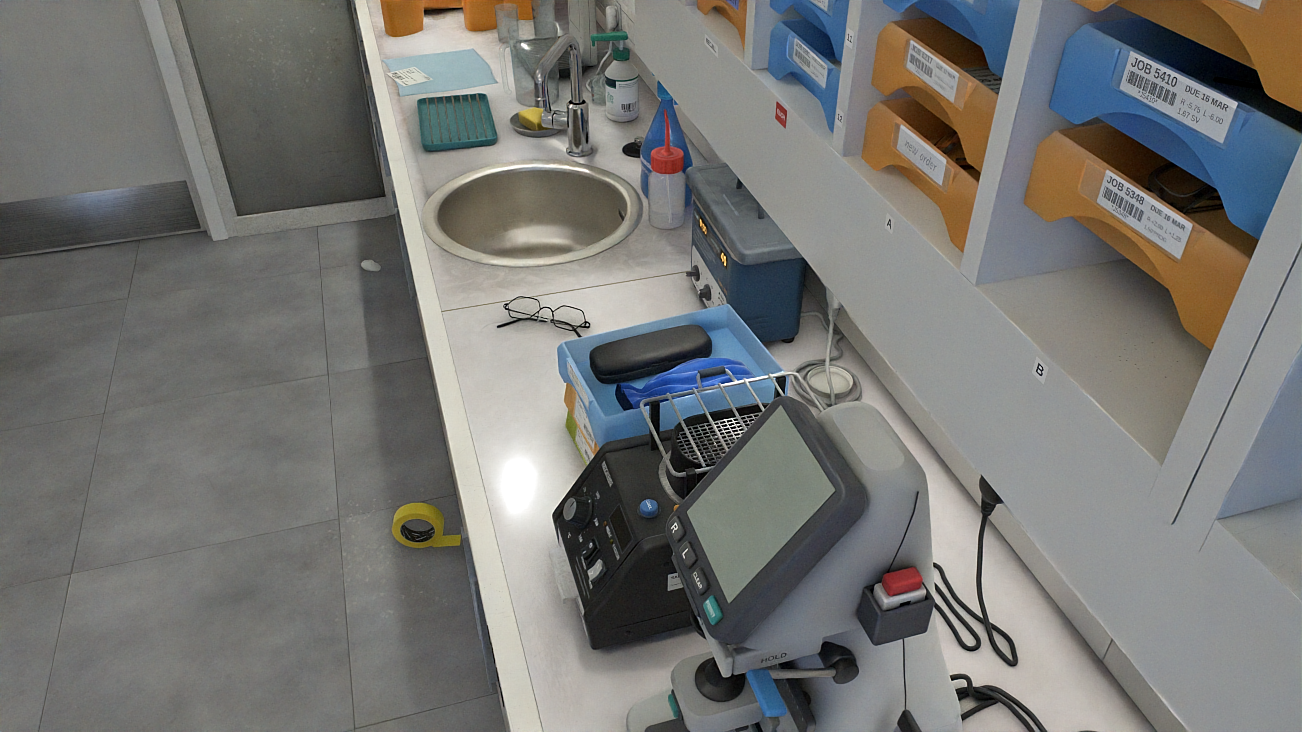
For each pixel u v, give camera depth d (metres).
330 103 3.341
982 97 0.619
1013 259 0.635
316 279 3.294
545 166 1.907
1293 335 0.415
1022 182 0.599
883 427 0.707
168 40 3.071
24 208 3.306
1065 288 0.637
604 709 0.968
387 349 2.985
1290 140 0.423
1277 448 0.455
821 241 0.860
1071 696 0.980
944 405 0.709
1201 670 0.508
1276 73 0.412
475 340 1.455
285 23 3.152
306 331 3.057
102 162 3.295
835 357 1.415
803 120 0.846
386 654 2.114
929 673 0.788
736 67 0.969
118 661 2.099
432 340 1.455
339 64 3.275
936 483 1.219
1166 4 0.478
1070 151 0.555
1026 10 0.542
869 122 0.763
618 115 2.062
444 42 2.452
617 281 1.583
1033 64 0.551
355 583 2.268
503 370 1.398
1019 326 0.603
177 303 3.179
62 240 3.404
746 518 0.704
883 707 0.783
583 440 1.241
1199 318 0.484
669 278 1.590
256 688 2.048
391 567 2.306
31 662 2.098
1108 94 0.514
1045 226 0.626
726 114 1.030
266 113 3.299
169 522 2.420
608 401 1.198
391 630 2.164
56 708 2.010
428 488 2.513
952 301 0.667
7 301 3.187
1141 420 0.533
